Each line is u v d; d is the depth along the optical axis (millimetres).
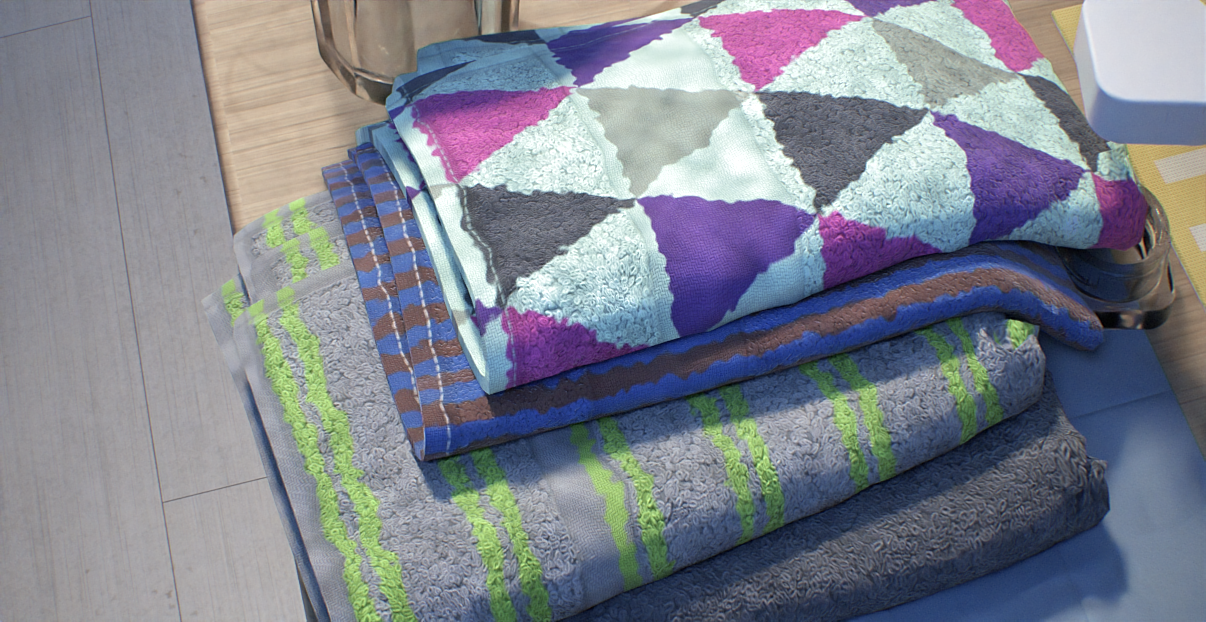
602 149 581
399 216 591
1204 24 575
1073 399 606
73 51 1749
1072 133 605
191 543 1477
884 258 569
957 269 572
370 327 578
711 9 635
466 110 598
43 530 1482
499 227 563
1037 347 571
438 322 567
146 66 1738
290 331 580
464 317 562
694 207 564
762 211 564
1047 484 564
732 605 547
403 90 618
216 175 1671
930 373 567
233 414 1540
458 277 570
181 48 1750
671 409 562
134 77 1731
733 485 548
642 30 629
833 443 556
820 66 602
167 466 1514
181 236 1635
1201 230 641
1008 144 591
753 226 561
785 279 561
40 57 1745
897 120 587
